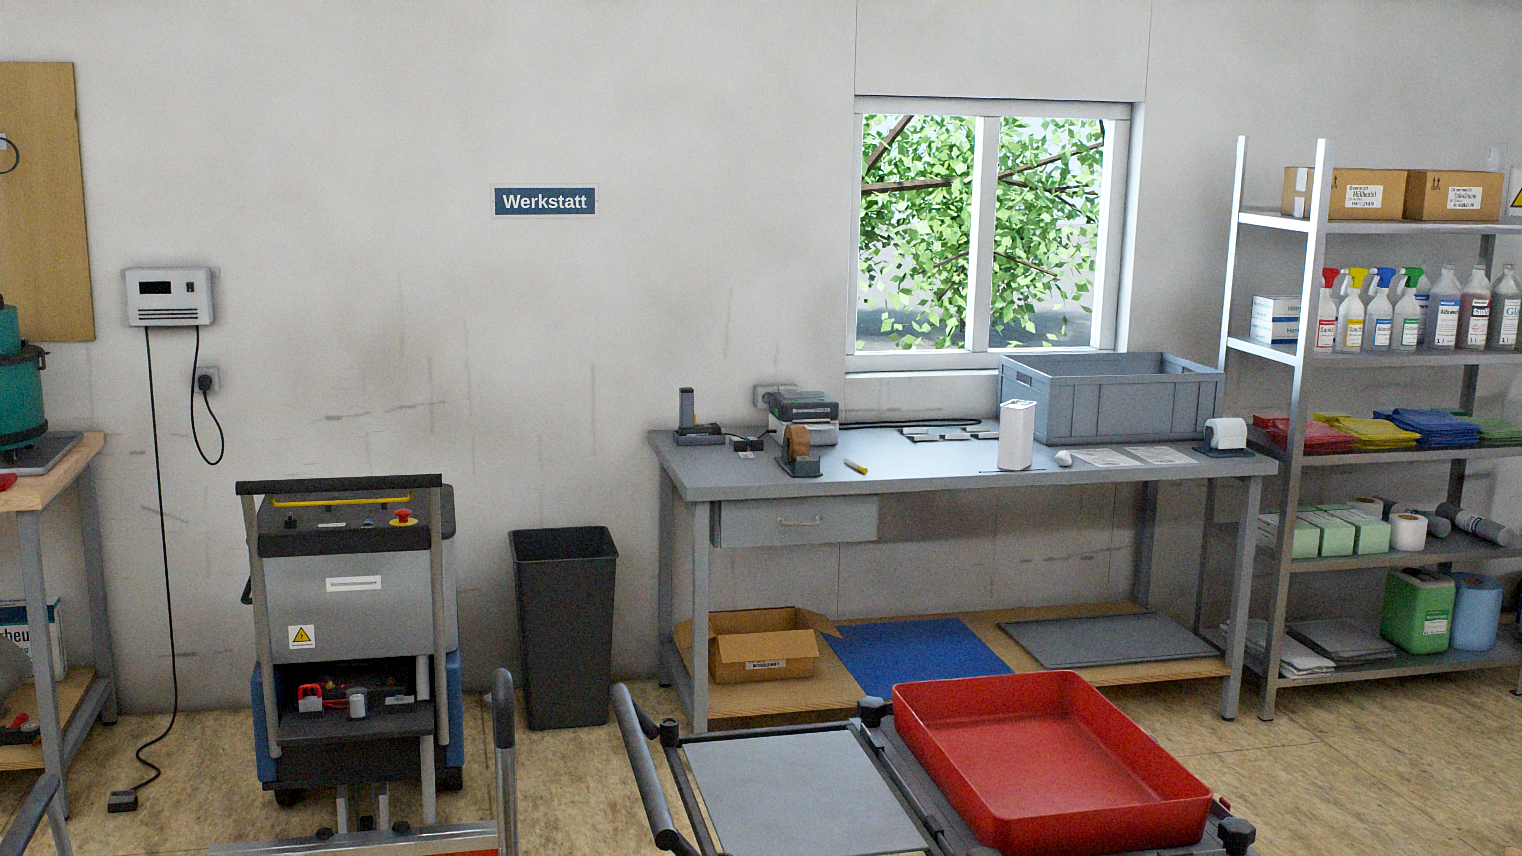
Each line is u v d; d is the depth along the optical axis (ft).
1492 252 15.112
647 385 14.227
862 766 6.209
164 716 13.761
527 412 14.007
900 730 6.616
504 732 5.845
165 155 12.699
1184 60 14.767
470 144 13.299
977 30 14.180
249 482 9.761
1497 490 16.974
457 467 13.970
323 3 12.718
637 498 14.473
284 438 13.517
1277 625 13.893
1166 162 14.983
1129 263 15.240
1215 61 14.851
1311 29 15.024
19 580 13.239
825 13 13.790
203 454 13.170
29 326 12.701
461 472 13.990
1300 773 12.993
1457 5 15.365
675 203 13.875
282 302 13.228
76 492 13.181
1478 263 15.202
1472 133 15.772
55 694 11.483
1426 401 16.439
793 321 14.428
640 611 14.760
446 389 13.770
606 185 13.681
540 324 13.839
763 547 14.916
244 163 12.872
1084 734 6.696
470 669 14.475
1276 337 14.136
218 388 13.171
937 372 15.104
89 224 12.680
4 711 12.391
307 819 11.829
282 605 10.886
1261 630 14.976
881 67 14.040
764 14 13.656
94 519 13.049
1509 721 14.180
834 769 6.175
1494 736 13.823
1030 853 5.507
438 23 12.986
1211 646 15.076
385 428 13.719
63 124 12.389
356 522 10.363
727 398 14.452
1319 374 16.014
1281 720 14.158
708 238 14.030
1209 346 15.603
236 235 12.998
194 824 11.691
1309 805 12.377
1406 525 14.192
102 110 12.491
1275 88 15.082
